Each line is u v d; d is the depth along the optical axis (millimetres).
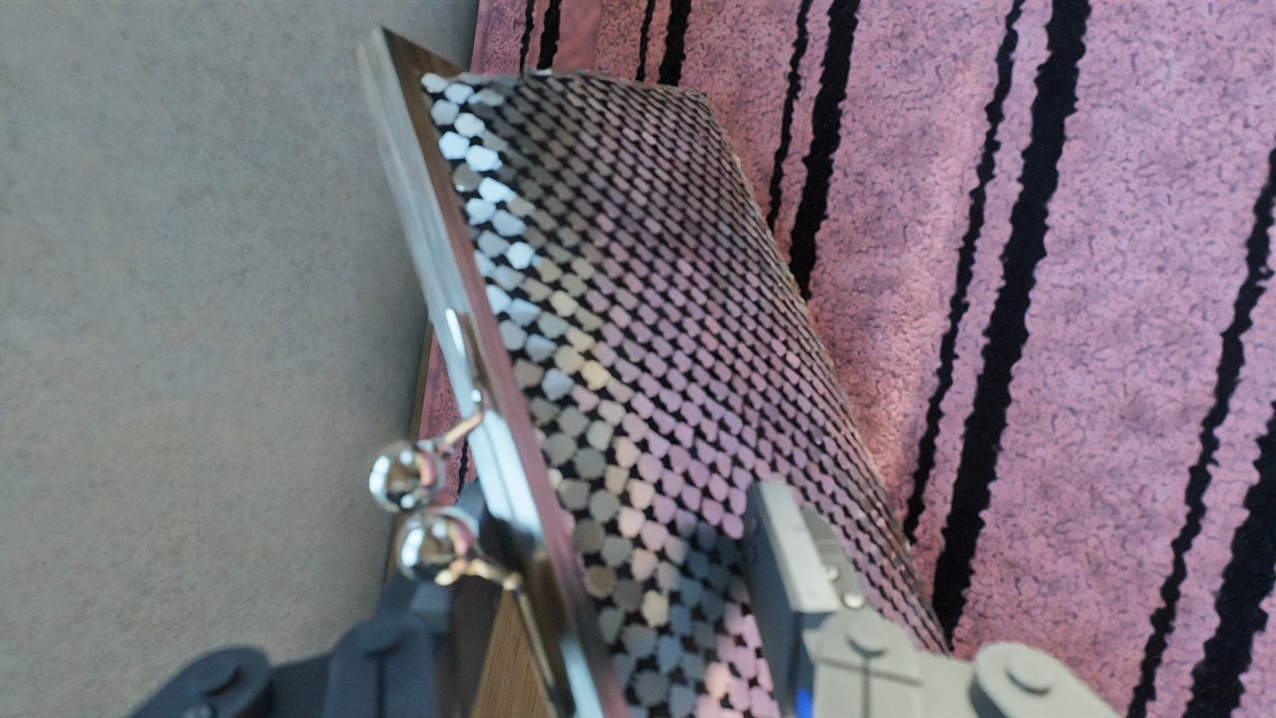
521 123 144
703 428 139
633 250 152
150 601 248
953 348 193
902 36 202
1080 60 177
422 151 124
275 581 291
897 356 202
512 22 289
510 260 128
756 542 117
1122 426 171
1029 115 183
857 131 209
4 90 181
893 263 203
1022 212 184
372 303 300
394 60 129
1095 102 175
